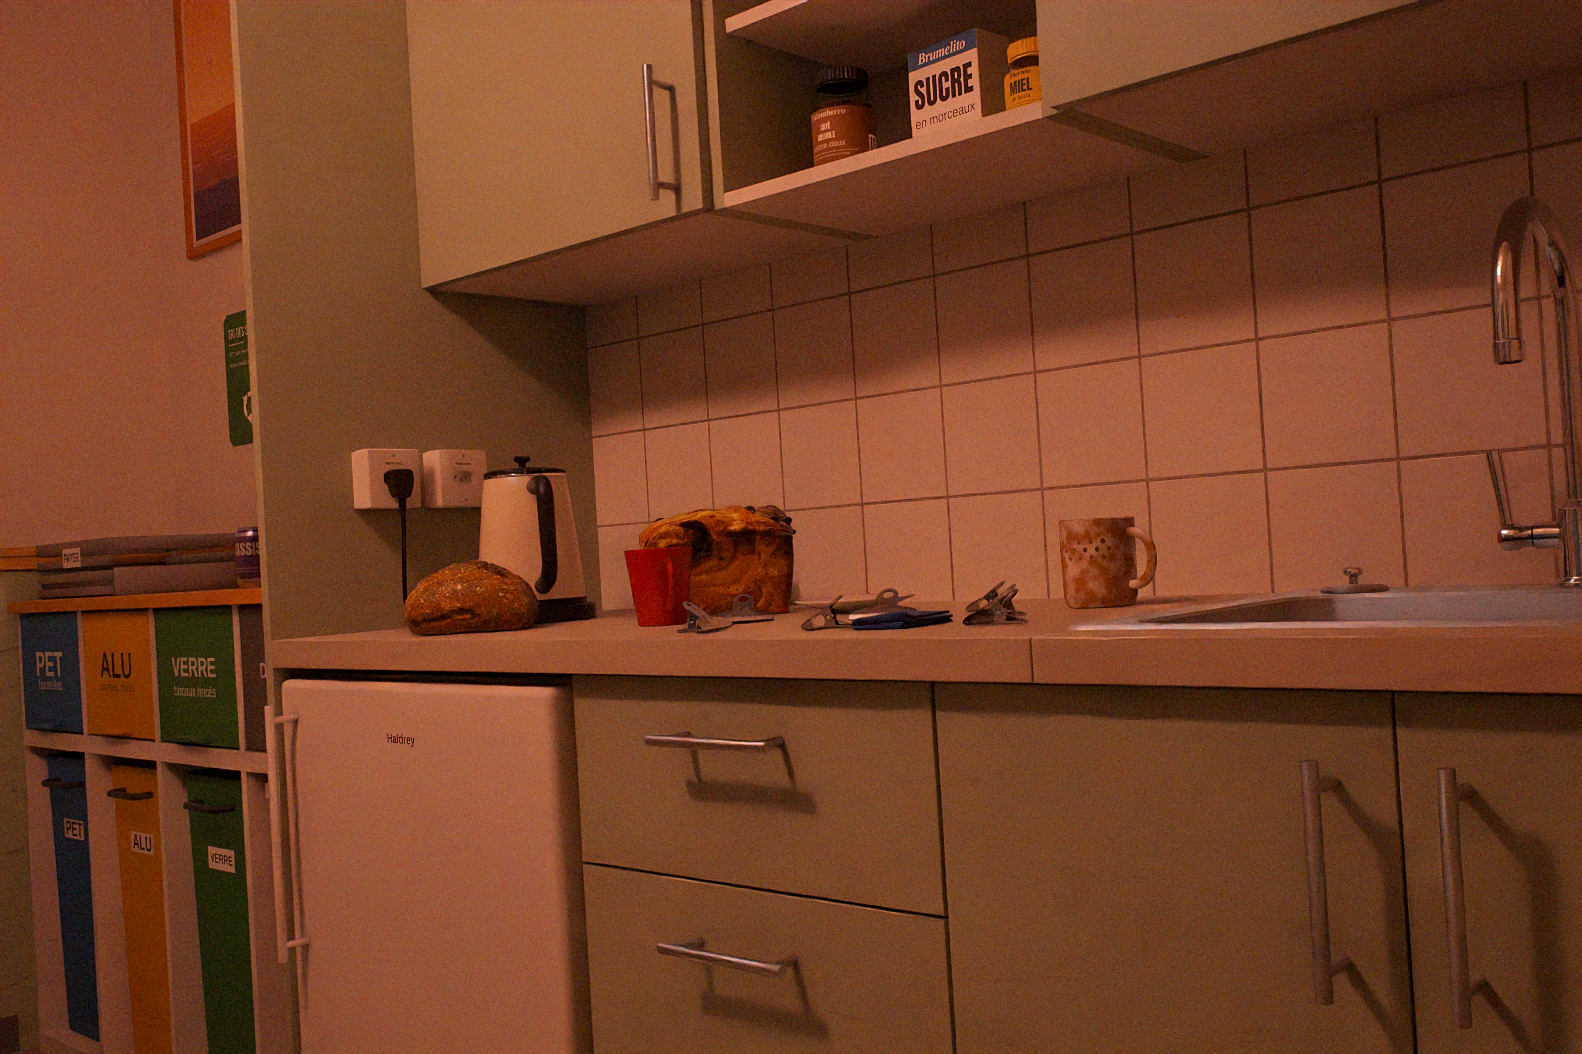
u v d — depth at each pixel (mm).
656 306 2344
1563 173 1453
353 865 1889
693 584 1877
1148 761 1143
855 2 1751
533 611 1895
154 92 3525
